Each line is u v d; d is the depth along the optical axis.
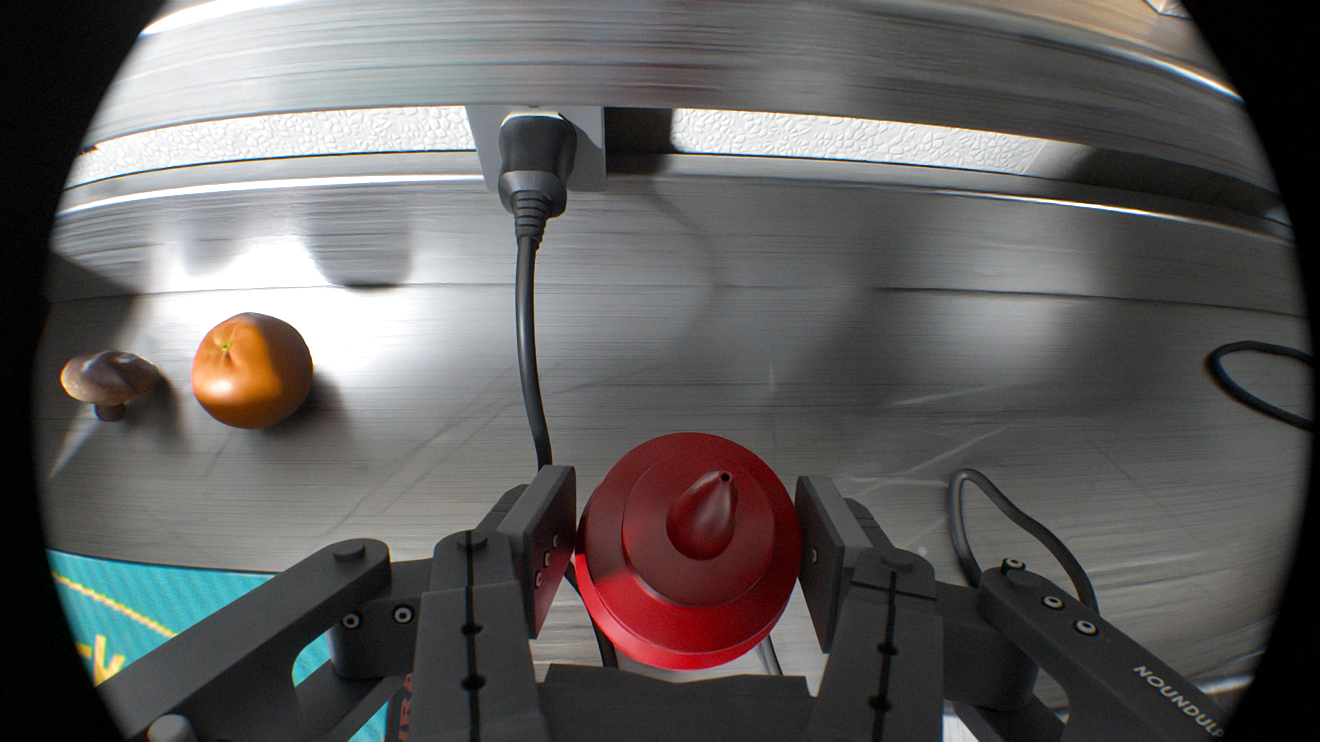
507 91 0.115
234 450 0.292
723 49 0.109
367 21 0.098
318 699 0.079
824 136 0.295
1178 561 0.305
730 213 0.302
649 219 0.303
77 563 0.150
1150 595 0.295
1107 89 0.115
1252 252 0.332
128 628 0.145
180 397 0.302
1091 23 0.106
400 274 0.334
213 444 0.292
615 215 0.299
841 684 0.054
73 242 0.272
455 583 0.079
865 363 0.346
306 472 0.290
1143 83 0.112
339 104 0.113
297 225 0.289
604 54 0.109
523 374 0.215
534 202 0.216
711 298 0.358
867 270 0.352
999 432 0.333
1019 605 0.076
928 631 0.063
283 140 0.273
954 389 0.343
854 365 0.345
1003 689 0.079
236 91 0.106
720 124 0.286
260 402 0.267
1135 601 0.293
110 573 0.151
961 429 0.331
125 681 0.051
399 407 0.311
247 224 0.284
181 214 0.270
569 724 0.056
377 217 0.289
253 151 0.277
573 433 0.312
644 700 0.060
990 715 0.080
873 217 0.308
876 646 0.061
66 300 0.321
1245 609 0.293
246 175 0.262
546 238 0.313
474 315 0.340
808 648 0.273
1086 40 0.104
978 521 0.307
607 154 0.282
